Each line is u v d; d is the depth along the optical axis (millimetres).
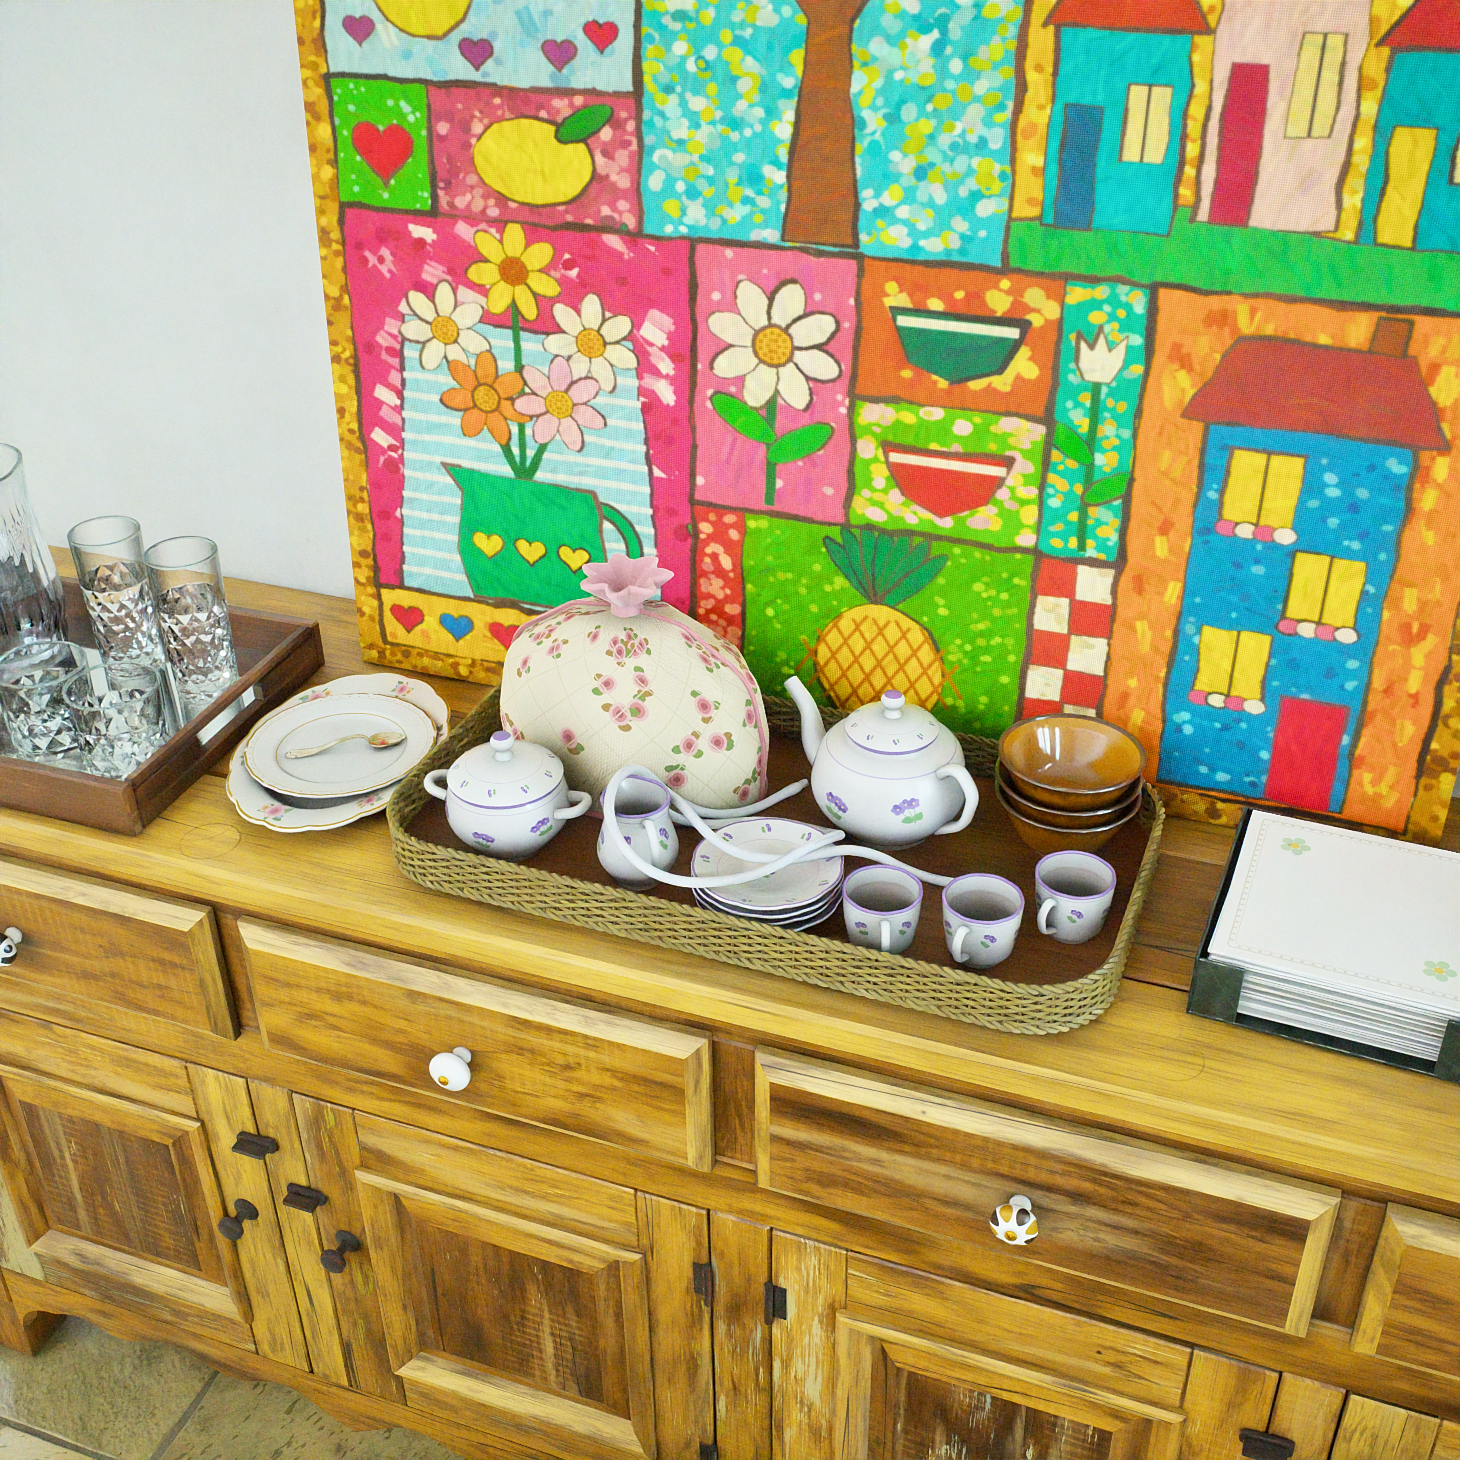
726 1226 1464
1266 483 1301
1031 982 1257
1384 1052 1207
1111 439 1329
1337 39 1149
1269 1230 1218
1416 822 1381
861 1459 1569
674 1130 1392
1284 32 1159
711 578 1514
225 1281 1819
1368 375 1239
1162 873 1395
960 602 1438
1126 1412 1414
